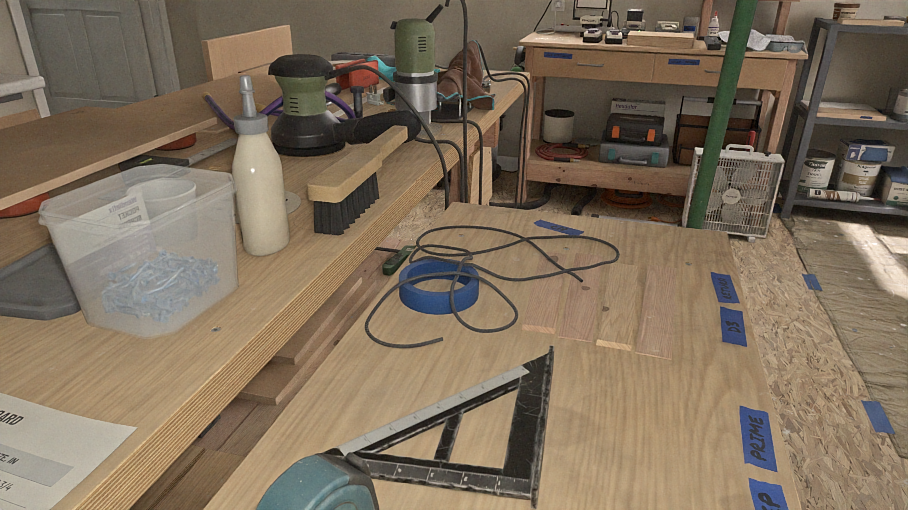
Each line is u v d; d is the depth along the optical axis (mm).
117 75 4043
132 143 949
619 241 882
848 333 2149
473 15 3411
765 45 2666
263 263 674
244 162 644
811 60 3048
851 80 3058
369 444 503
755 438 521
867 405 1806
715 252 853
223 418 1252
